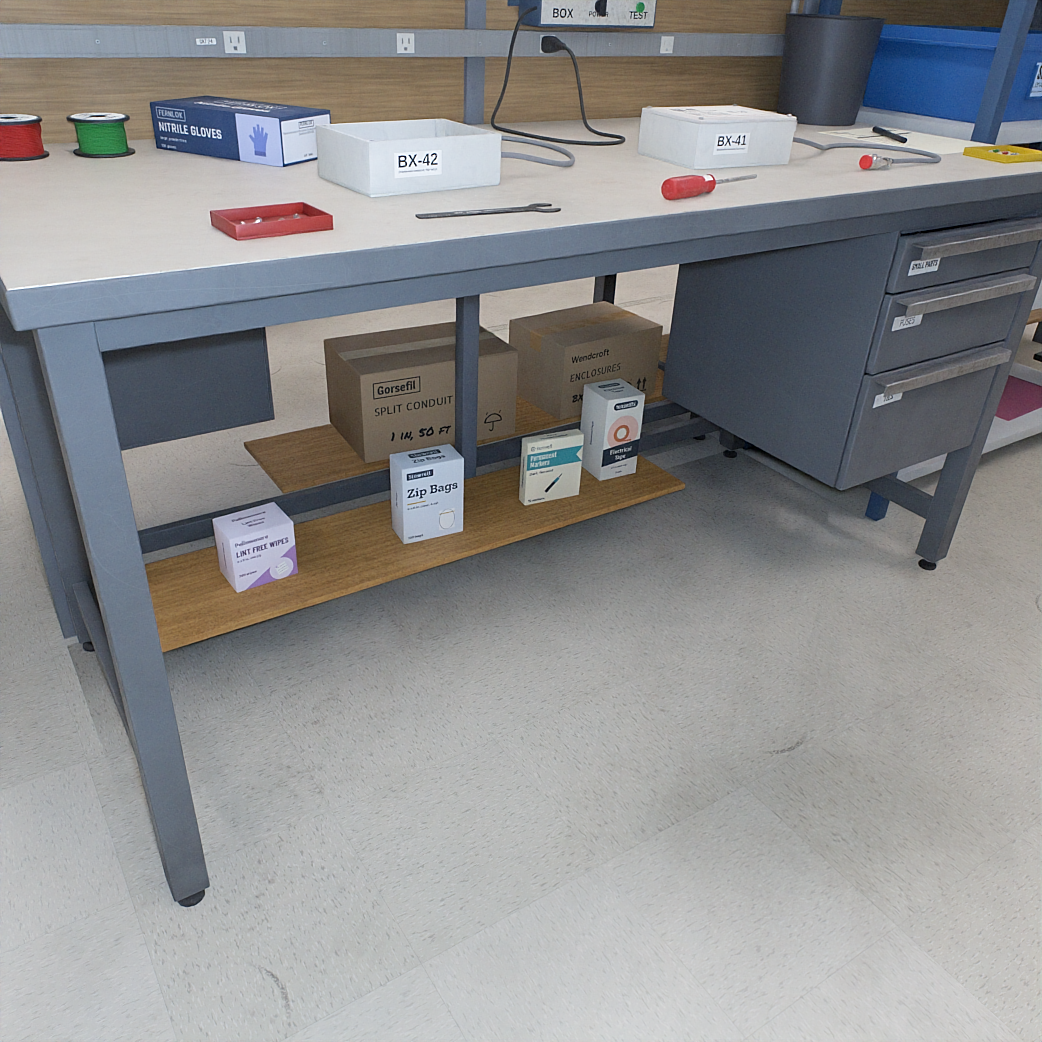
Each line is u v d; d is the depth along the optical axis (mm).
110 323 868
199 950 1219
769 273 1728
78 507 928
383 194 1145
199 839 1216
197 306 862
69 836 1368
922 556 2092
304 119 1298
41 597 1874
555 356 2292
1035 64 1924
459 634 1825
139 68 1402
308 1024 1140
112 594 982
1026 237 1619
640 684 1718
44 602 1860
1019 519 2327
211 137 1315
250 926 1252
